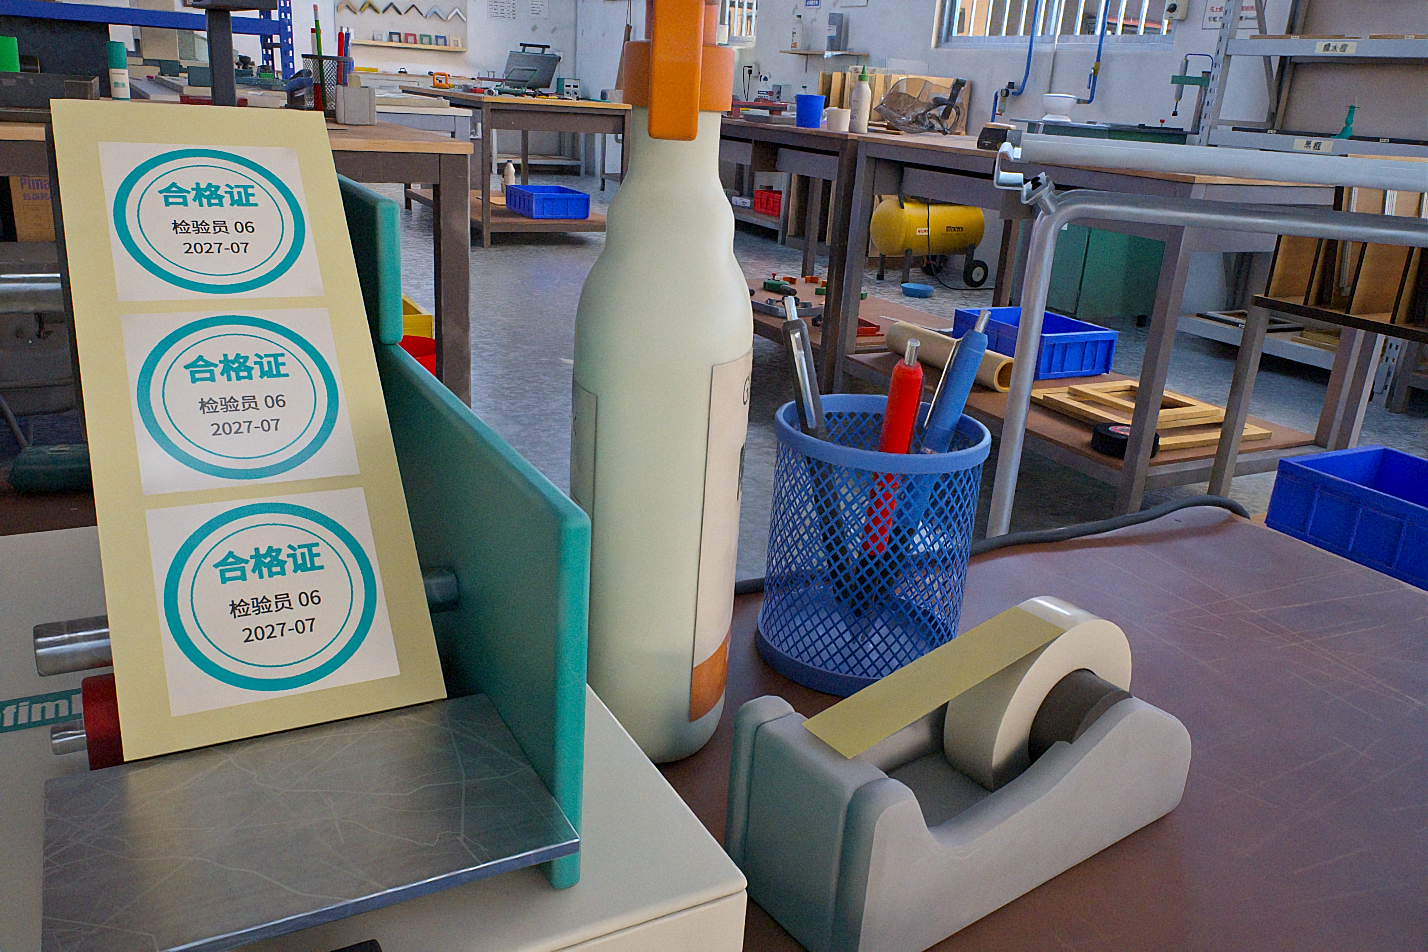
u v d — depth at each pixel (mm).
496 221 6441
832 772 282
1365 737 423
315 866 172
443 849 178
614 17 10614
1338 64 4638
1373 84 4522
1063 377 3373
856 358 3444
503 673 211
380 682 215
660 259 332
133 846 173
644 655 355
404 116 2831
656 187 344
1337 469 2343
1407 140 4039
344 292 247
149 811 182
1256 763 401
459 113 2887
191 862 171
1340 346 2810
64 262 236
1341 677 467
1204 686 452
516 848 179
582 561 180
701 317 326
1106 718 328
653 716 363
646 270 330
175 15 4647
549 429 3225
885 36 7162
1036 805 312
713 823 348
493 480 204
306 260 247
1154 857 346
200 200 243
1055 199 1487
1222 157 1228
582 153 11233
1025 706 328
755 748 302
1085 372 3394
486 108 6157
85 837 175
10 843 203
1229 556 588
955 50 6615
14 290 259
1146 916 321
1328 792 386
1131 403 2914
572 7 11337
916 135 3618
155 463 215
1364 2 4520
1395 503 2075
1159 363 2458
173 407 221
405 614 222
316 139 261
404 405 258
